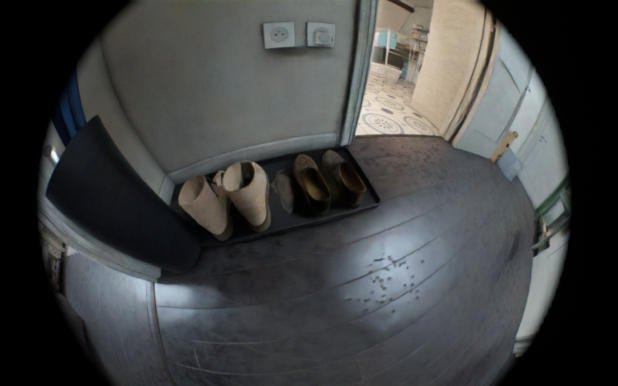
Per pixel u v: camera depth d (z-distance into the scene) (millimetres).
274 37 243
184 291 326
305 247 418
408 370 184
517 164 468
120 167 135
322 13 194
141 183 202
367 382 189
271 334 288
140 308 247
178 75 235
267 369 227
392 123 831
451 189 537
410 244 410
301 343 276
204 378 170
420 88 883
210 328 277
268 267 387
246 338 276
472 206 483
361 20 205
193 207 272
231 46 234
